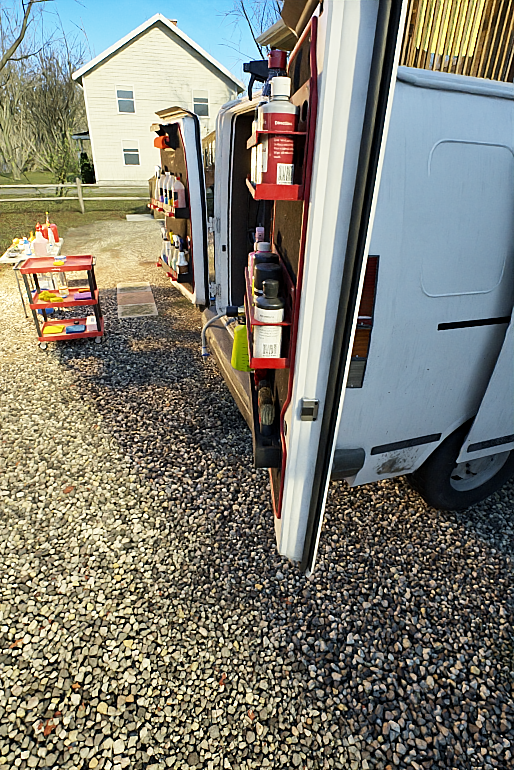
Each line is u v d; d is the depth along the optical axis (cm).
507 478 224.9
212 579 188.7
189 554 201.7
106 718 139.6
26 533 207.8
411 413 169.9
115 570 191.1
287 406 97.5
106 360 386.4
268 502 232.9
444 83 123.1
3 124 2791.9
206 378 361.9
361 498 238.8
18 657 155.1
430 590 187.7
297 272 79.6
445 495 211.6
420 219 131.9
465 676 154.4
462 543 210.9
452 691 151.2
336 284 73.3
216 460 266.8
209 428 295.7
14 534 207.1
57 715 139.7
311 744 135.8
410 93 121.7
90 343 423.6
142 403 322.7
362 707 144.7
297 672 154.5
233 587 186.1
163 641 164.2
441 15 430.4
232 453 271.8
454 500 218.1
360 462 170.5
